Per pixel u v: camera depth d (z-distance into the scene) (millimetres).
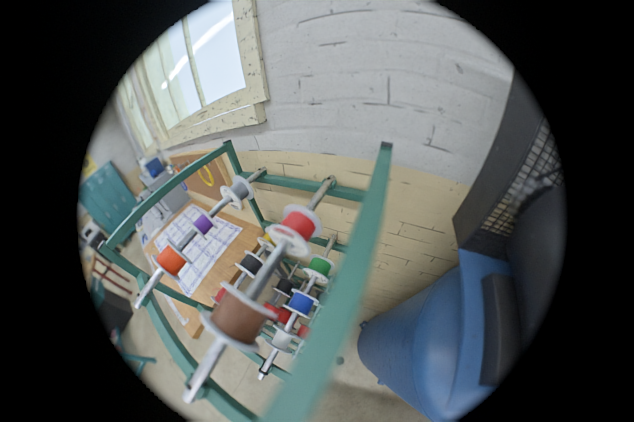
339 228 584
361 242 119
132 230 2107
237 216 962
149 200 235
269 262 225
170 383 517
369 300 1091
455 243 385
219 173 622
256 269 513
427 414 101
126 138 1573
